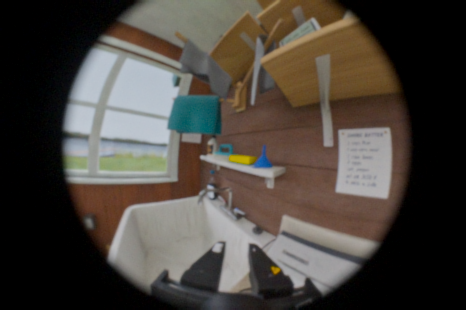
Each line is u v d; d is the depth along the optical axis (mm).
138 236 301
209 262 68
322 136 257
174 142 746
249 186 462
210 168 776
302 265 112
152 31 454
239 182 517
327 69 133
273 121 402
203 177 869
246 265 283
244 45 350
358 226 132
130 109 515
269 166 318
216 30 568
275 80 212
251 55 407
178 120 453
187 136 839
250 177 465
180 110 458
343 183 194
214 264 66
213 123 480
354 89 154
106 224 304
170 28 479
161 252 329
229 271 306
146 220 366
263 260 74
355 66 99
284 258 139
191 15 410
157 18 362
